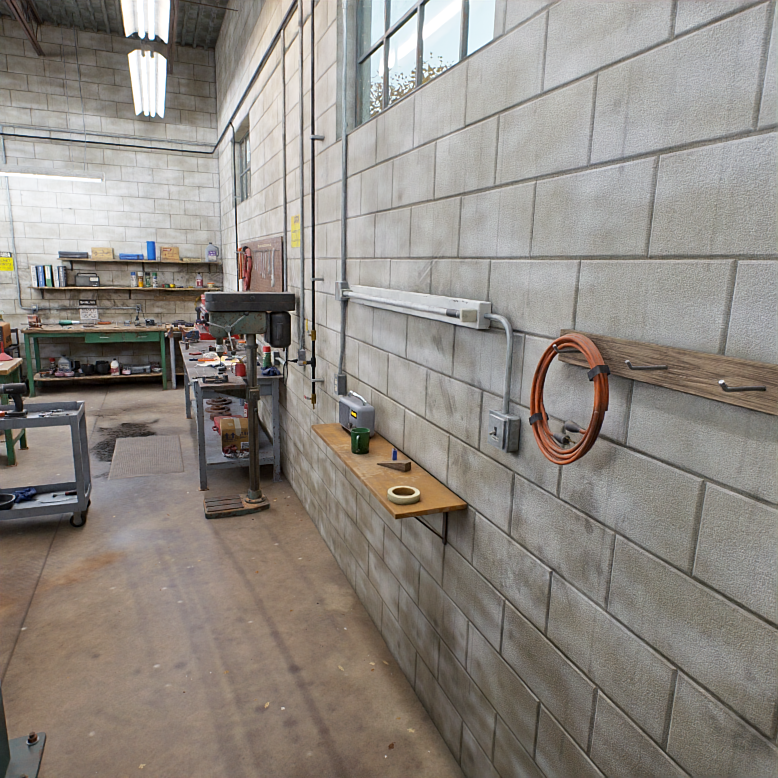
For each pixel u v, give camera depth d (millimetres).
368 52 2891
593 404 1354
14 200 7557
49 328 7502
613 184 1258
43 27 7304
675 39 1094
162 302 8477
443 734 2231
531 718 1664
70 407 4082
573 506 1444
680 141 1092
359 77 3057
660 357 1138
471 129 1795
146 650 2706
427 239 2125
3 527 3889
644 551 1234
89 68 7570
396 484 2099
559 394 1467
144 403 7323
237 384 3970
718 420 1050
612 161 1259
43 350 8029
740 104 978
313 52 3199
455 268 1941
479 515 1881
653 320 1175
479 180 1768
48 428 6151
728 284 1017
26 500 3989
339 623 2948
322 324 3555
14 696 2402
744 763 1038
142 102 7054
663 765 1215
